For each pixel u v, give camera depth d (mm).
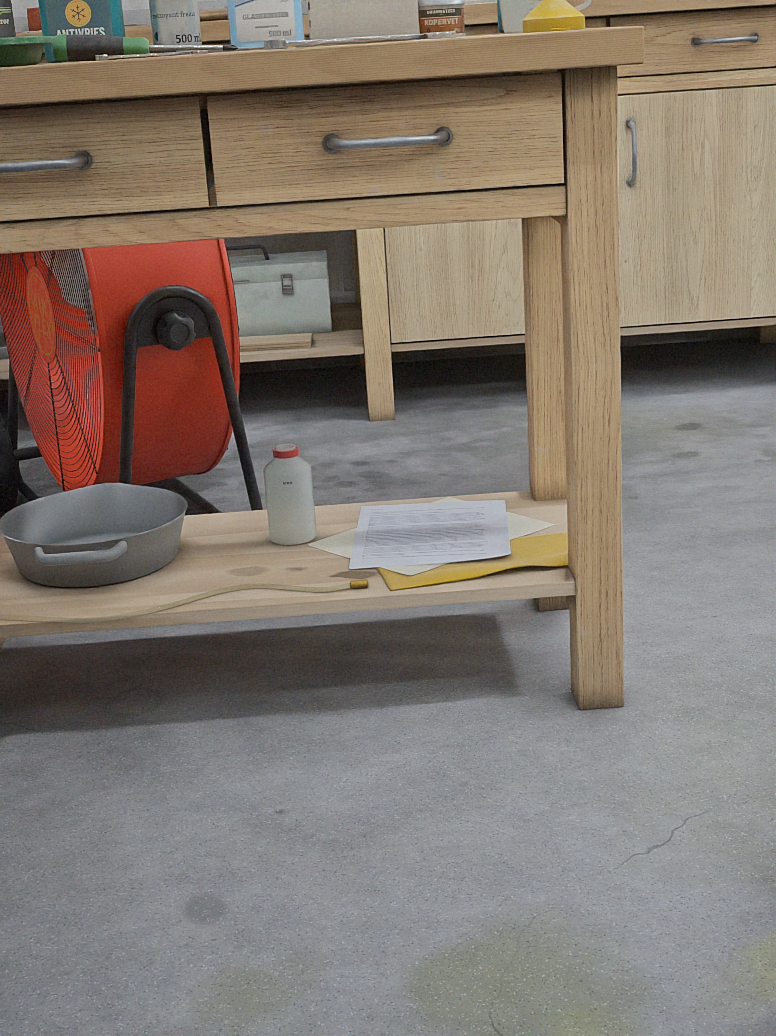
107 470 2444
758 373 3645
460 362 3980
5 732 1960
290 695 2015
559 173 1698
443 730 1885
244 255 3918
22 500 2989
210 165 1812
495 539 2026
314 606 1856
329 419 3471
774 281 3365
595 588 1862
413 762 1807
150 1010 1372
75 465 2745
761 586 2291
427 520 2131
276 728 1921
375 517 2160
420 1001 1360
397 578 1908
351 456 3151
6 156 1663
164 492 2115
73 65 1589
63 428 2815
